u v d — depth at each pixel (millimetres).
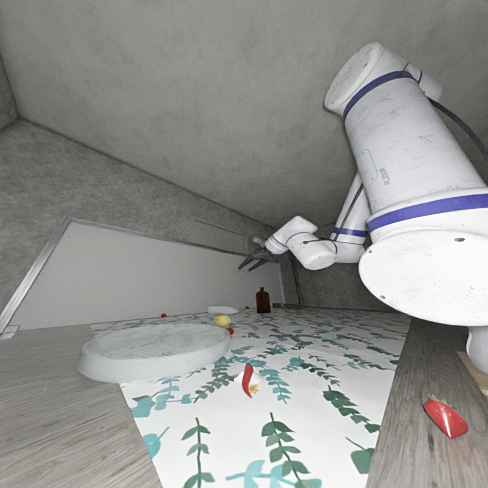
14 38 642
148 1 561
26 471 124
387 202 275
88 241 815
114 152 1167
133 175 1271
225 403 199
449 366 297
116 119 944
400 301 220
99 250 832
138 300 865
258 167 1311
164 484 115
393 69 329
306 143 1100
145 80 771
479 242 169
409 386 235
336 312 1070
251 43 657
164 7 573
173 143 1098
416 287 207
